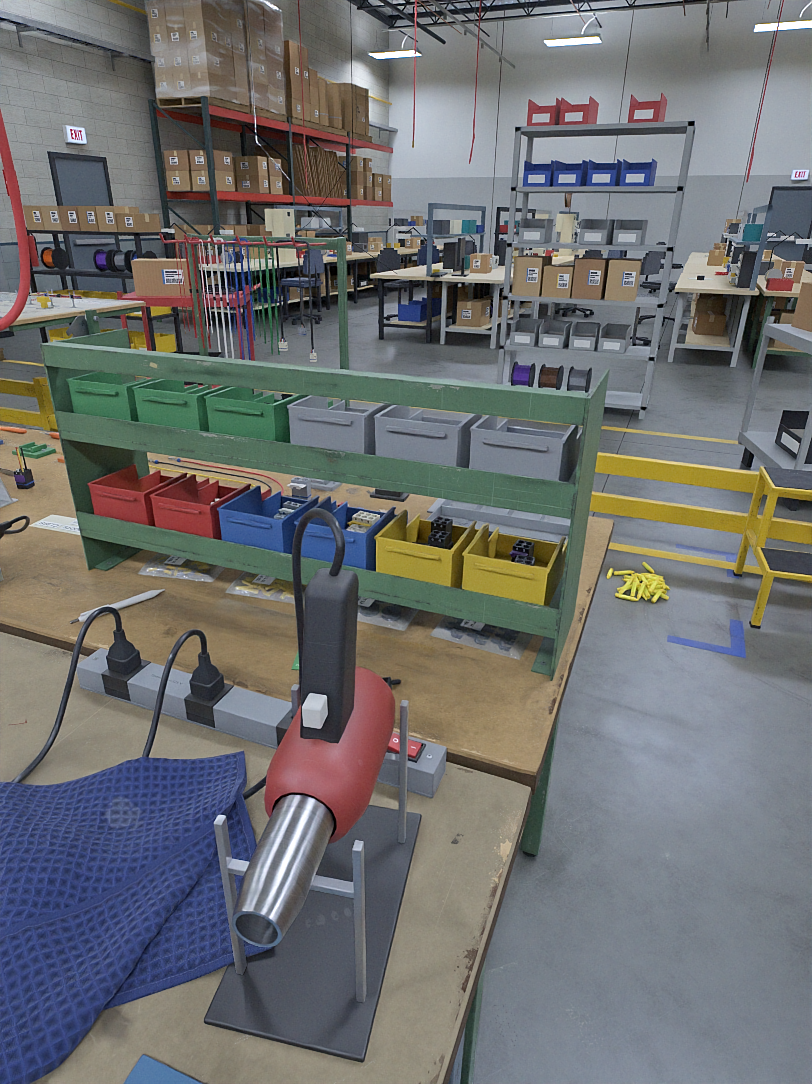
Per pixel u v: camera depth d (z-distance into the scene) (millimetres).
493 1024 1318
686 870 1636
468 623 946
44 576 1093
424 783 678
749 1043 1293
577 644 950
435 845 633
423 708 810
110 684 809
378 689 561
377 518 1032
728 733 2075
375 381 785
